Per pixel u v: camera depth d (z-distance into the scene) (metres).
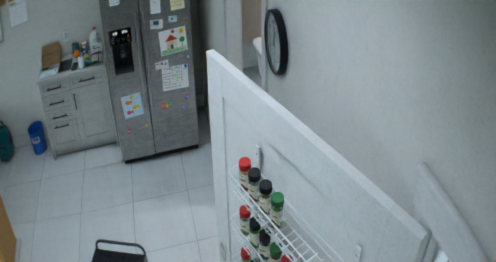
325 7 1.386
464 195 0.777
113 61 3.860
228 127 1.640
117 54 3.985
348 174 1.074
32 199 4.013
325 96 1.495
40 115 4.640
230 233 1.931
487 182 0.691
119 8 3.640
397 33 0.978
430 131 0.891
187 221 3.846
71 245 3.580
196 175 4.322
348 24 1.238
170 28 3.885
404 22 0.938
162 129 4.347
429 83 0.872
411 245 0.925
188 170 4.381
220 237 2.039
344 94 1.337
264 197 1.379
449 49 0.779
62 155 4.584
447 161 0.834
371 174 1.215
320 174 1.183
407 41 0.939
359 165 1.290
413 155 0.976
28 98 4.485
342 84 1.342
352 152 1.330
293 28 1.731
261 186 1.354
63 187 4.173
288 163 1.332
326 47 1.427
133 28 3.770
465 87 0.741
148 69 3.937
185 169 4.393
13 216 3.793
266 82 2.245
